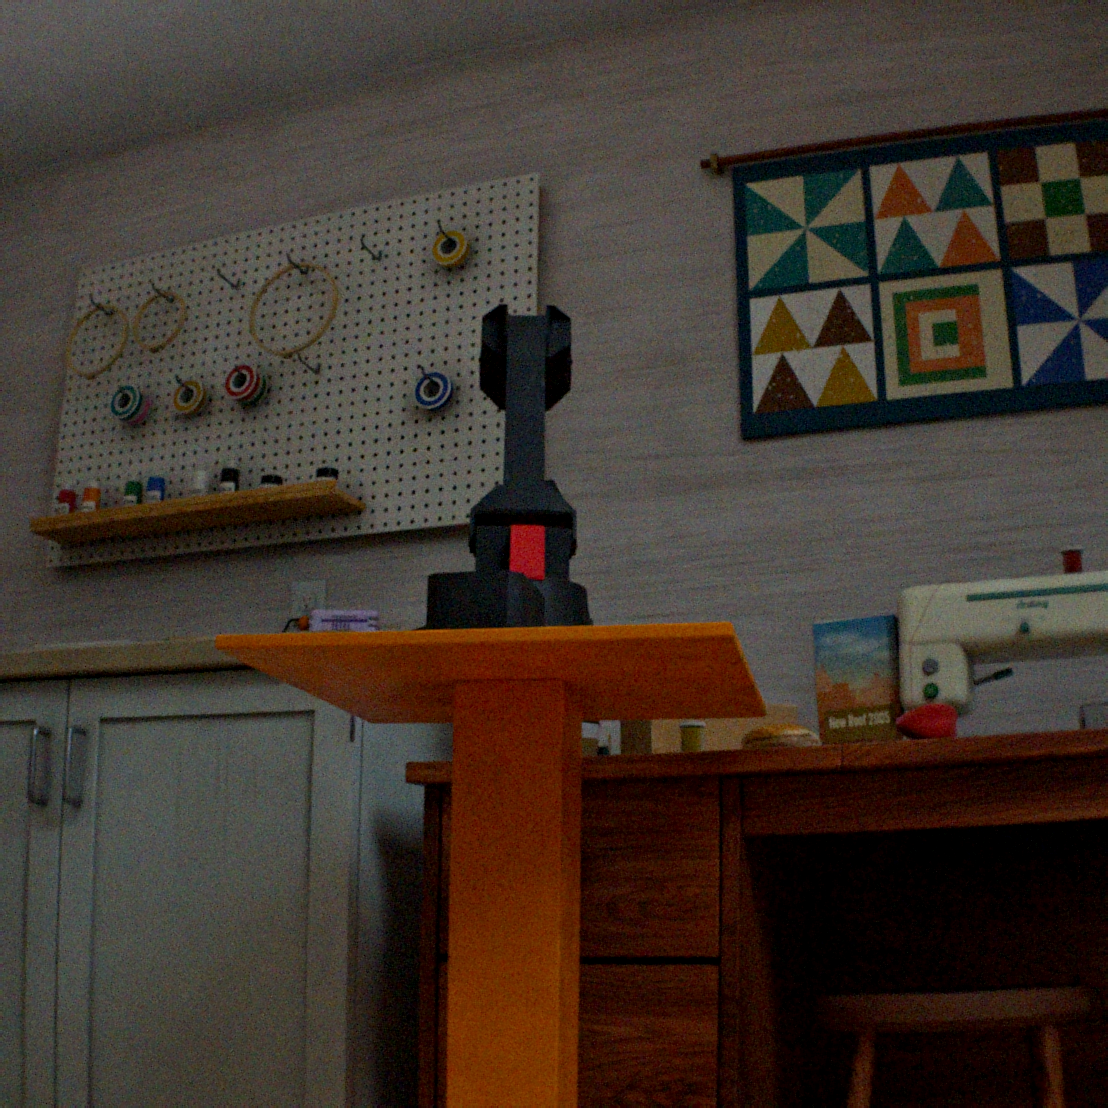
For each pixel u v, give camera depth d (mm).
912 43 2424
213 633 2680
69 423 2885
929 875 2063
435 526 2514
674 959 2175
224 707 1903
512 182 2615
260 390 2682
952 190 2323
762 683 2280
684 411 2431
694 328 2457
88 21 2609
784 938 1800
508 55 2732
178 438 2766
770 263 2416
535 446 1538
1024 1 2361
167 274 2875
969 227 2299
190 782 1907
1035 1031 1581
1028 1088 1936
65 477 2856
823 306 2364
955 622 1814
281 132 2899
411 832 1933
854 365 2322
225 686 1910
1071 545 1849
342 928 1770
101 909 1917
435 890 1765
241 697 1897
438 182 2721
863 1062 1607
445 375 2538
